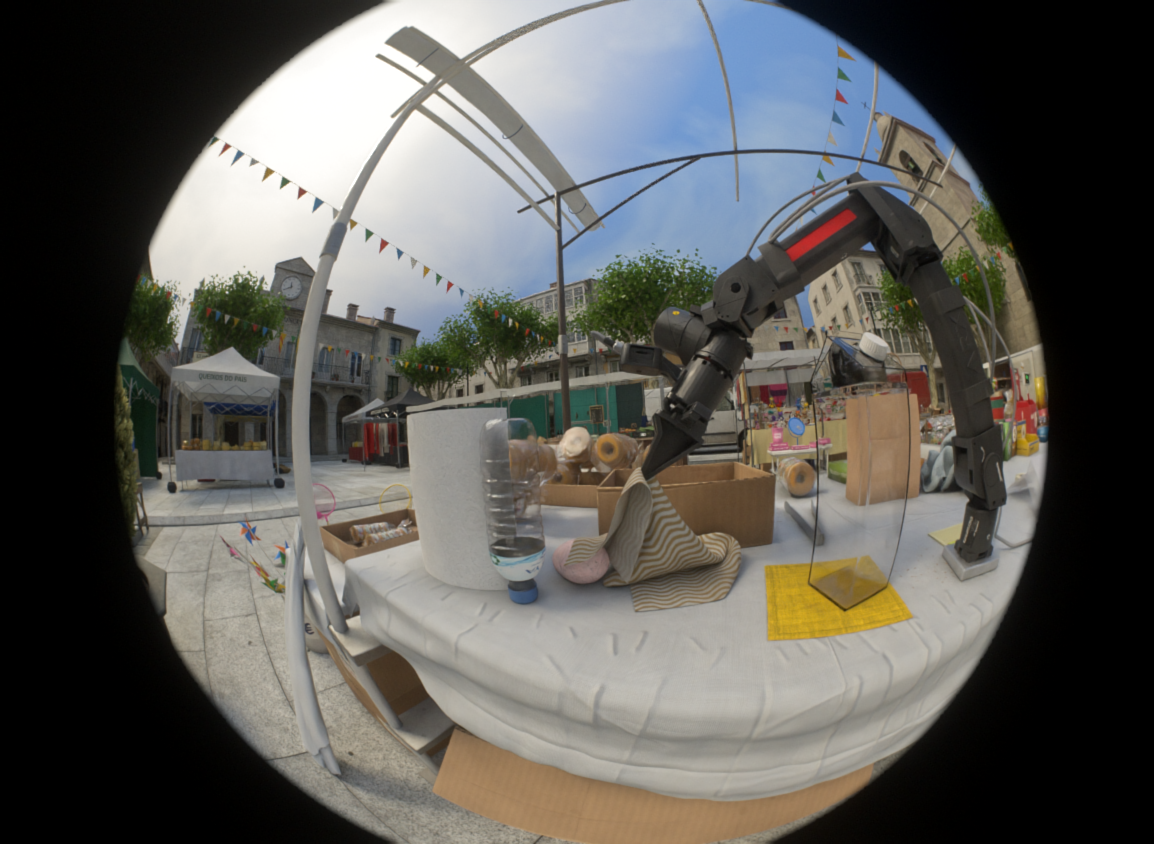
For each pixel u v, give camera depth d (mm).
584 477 1021
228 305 3899
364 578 288
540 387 6599
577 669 170
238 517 1607
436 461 316
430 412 320
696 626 209
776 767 58
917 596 98
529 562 267
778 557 306
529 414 9473
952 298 86
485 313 12071
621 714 130
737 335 290
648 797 129
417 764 269
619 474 624
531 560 269
